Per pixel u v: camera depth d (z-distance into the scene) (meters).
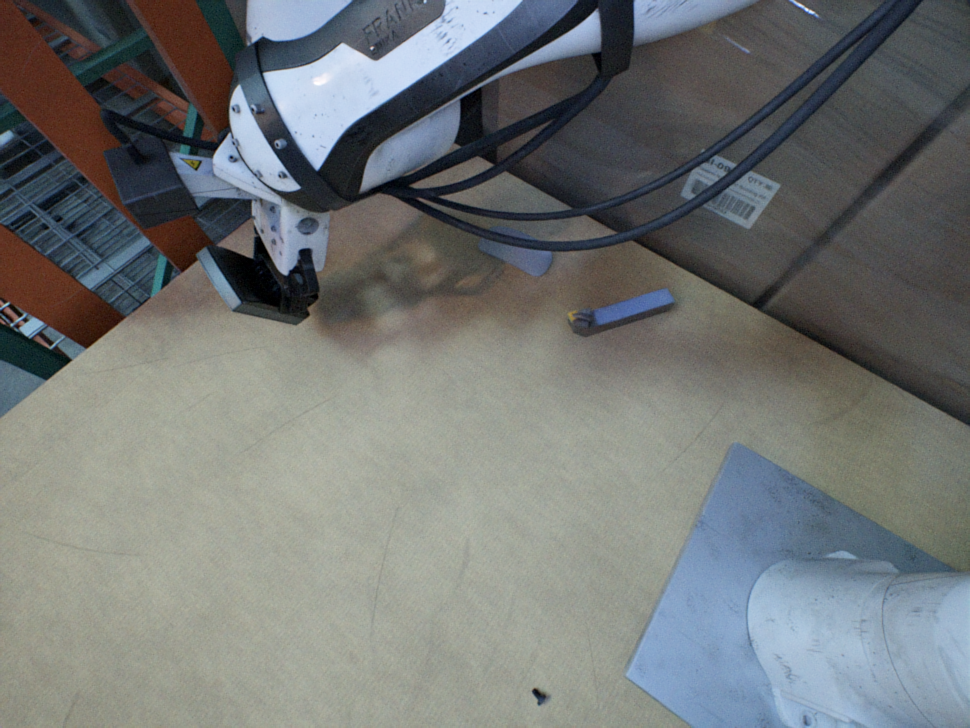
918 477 0.575
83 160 0.551
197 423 0.594
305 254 0.490
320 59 0.253
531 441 0.589
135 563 0.525
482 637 0.498
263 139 0.280
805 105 0.228
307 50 0.254
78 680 0.478
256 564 0.526
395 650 0.492
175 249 0.693
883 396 0.620
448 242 0.720
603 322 0.634
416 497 0.559
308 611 0.507
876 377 0.631
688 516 0.553
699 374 0.631
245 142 0.288
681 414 0.606
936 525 0.551
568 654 0.493
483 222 0.737
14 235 0.535
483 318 0.664
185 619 0.502
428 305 0.672
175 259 0.701
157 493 0.557
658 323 0.663
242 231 0.708
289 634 0.498
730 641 0.483
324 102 0.261
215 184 0.419
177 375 0.622
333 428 0.593
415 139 0.340
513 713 0.471
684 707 0.459
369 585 0.518
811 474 0.575
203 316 0.659
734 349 0.647
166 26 0.550
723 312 0.672
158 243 0.669
